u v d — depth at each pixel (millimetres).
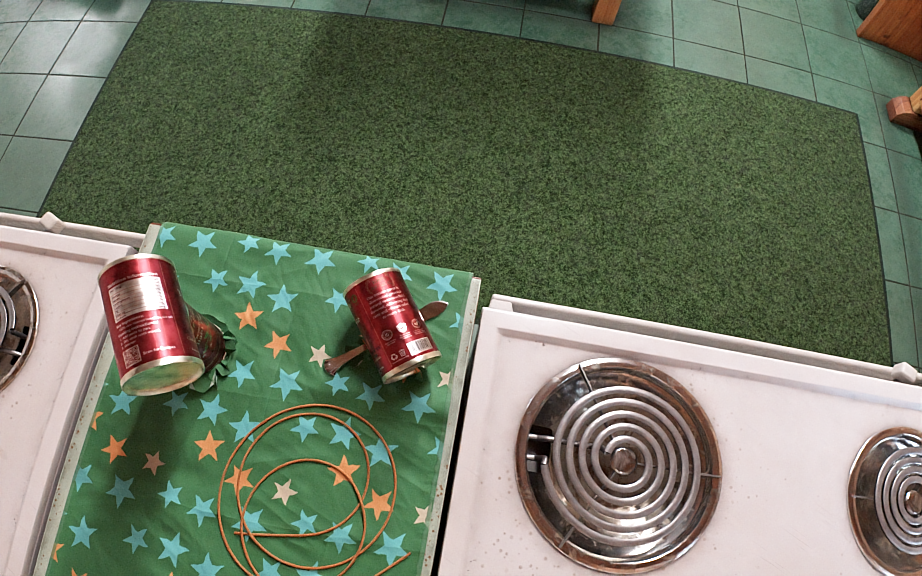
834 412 593
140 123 1785
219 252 646
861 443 581
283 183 1713
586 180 1741
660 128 1819
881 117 1898
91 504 549
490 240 1663
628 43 1953
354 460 572
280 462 570
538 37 1947
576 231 1679
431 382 600
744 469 571
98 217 1664
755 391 600
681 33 1984
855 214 1736
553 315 732
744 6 2058
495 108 1826
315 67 1871
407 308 555
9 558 515
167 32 1927
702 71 1922
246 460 569
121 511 548
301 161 1741
